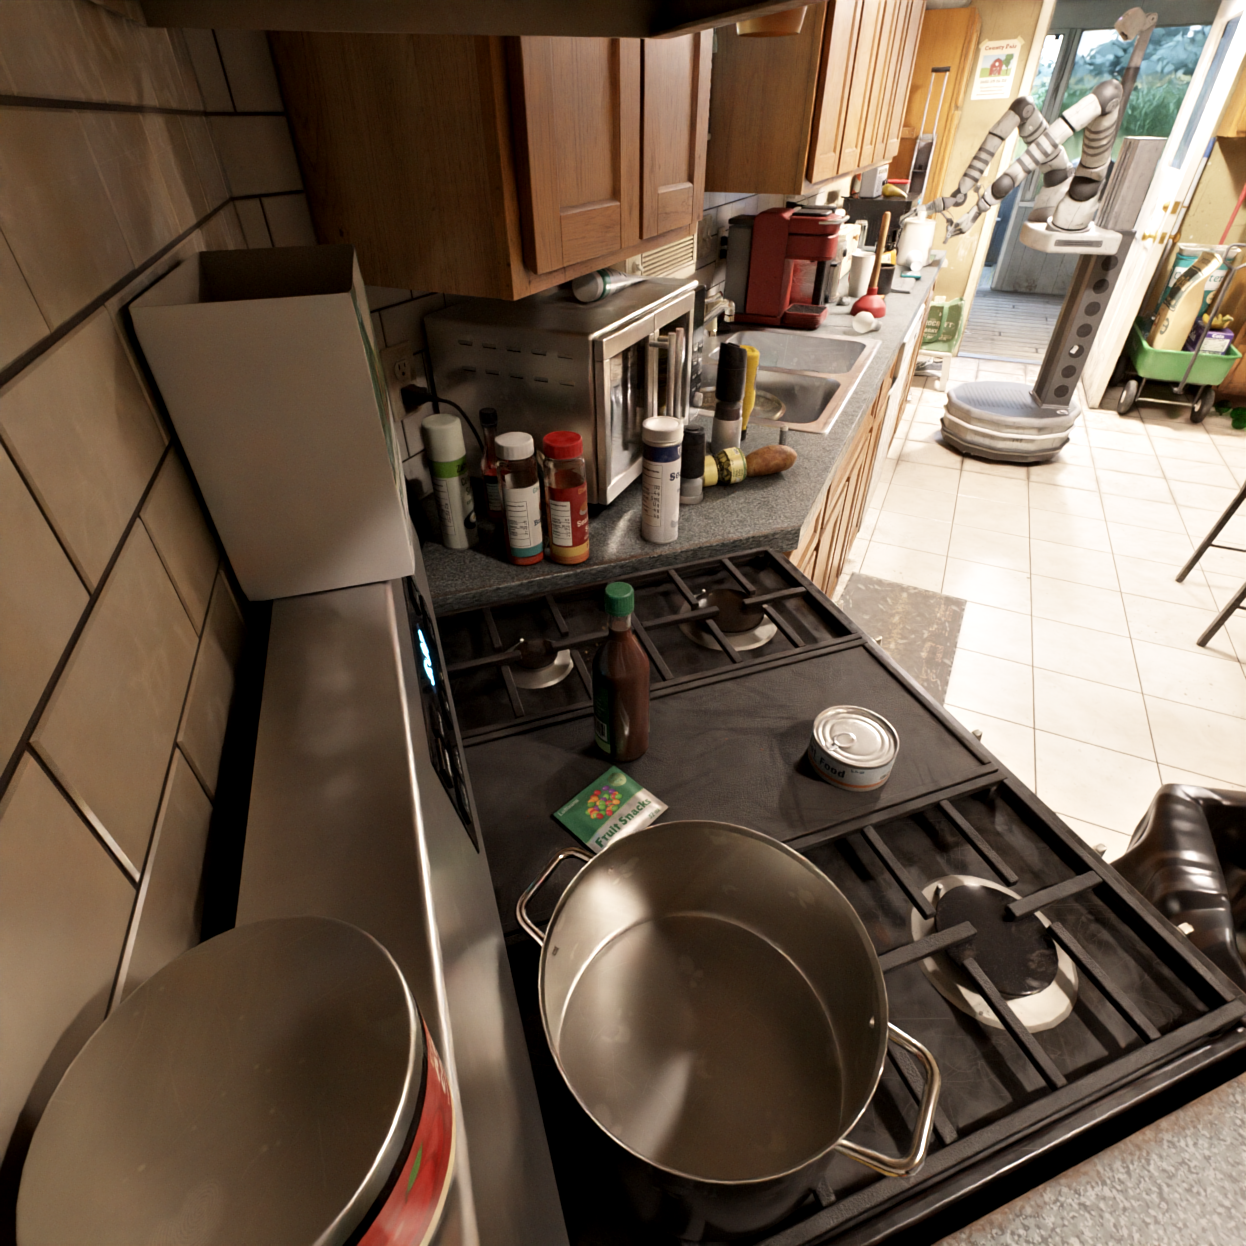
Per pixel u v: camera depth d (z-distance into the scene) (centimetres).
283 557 44.4
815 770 70.0
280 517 42.8
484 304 112.5
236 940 19.4
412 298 106.2
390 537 45.9
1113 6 556.9
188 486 39.9
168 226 47.6
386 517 45.0
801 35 169.1
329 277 53.2
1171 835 78.8
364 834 30.8
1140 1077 50.0
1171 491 321.8
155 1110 16.1
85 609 25.5
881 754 67.4
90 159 35.4
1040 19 391.3
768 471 123.8
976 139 432.7
